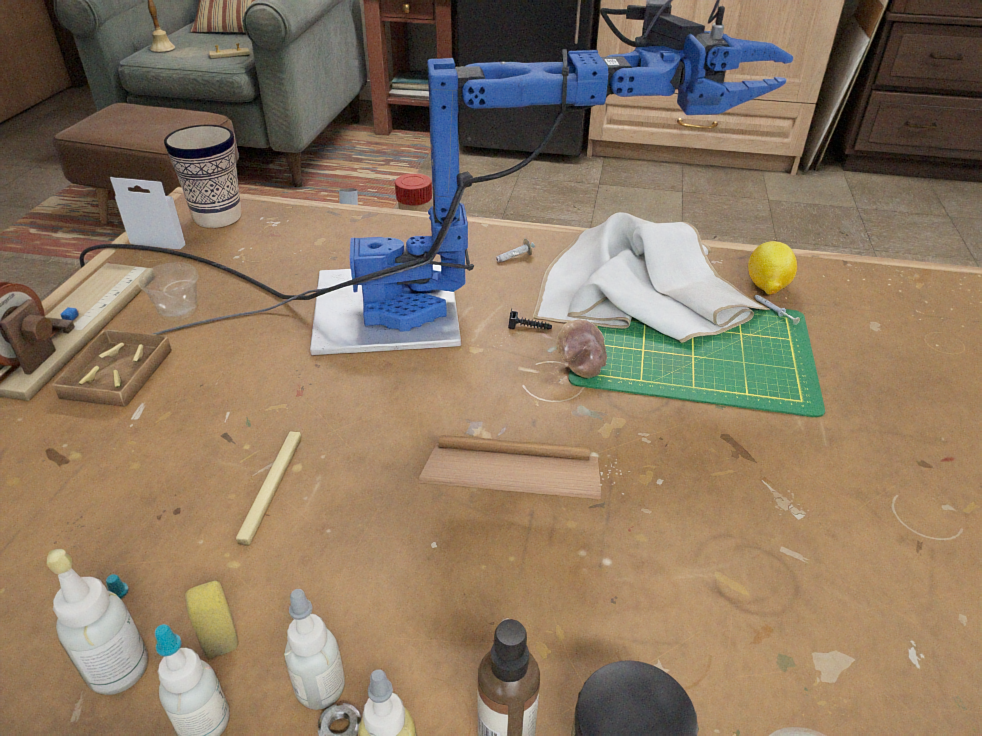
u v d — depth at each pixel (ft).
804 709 1.597
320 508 2.015
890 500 2.052
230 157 3.076
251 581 1.835
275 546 1.917
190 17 9.830
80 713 1.579
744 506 2.032
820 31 8.453
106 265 2.894
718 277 2.924
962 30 8.326
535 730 1.559
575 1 8.523
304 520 1.983
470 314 2.725
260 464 2.139
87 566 1.866
